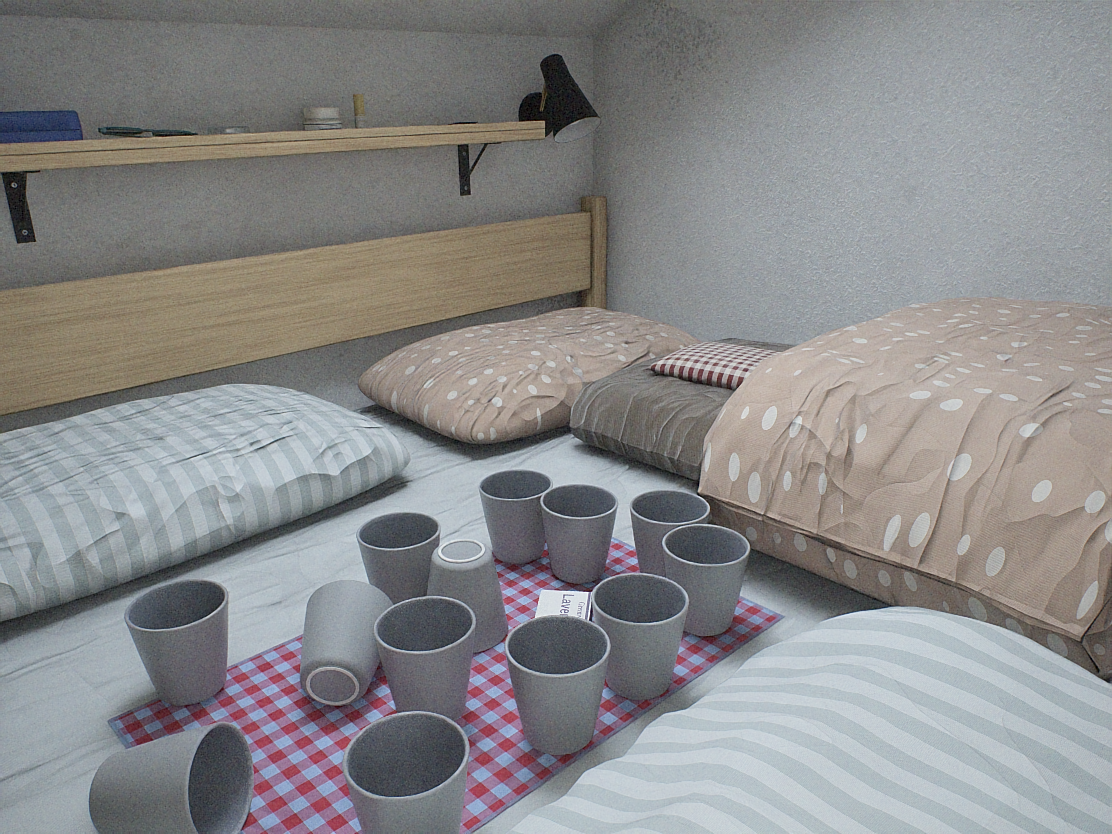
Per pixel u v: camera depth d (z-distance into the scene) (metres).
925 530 0.796
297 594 0.965
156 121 1.318
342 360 1.639
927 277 1.464
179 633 0.744
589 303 1.987
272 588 0.978
